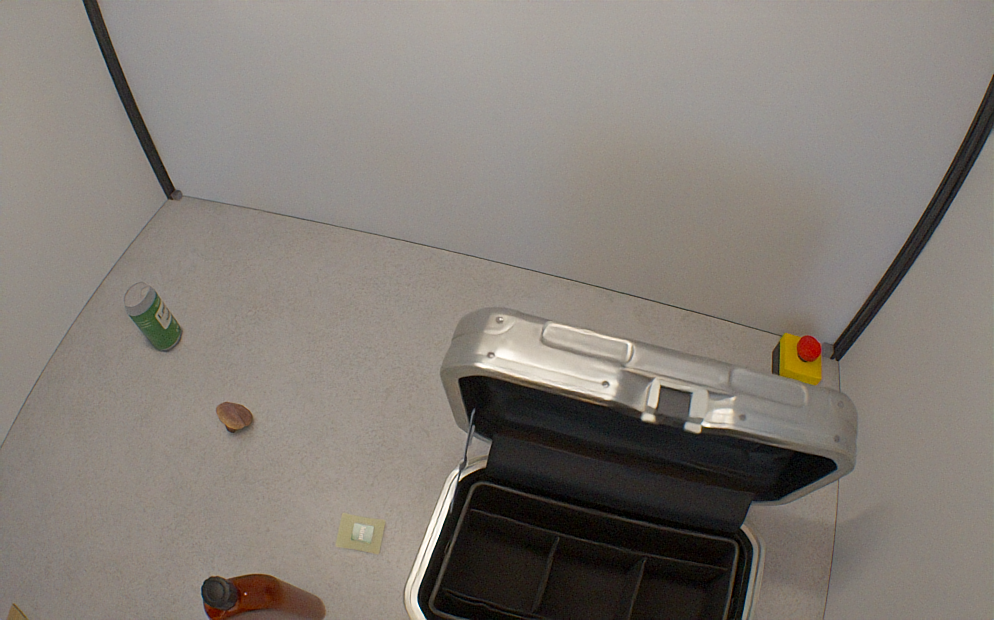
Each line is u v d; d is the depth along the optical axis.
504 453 0.556
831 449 0.337
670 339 0.803
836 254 0.633
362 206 0.900
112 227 0.911
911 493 0.445
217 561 0.614
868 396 0.627
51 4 0.572
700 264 0.750
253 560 0.618
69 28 0.635
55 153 0.714
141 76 0.788
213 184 0.986
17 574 0.556
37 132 0.657
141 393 0.766
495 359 0.394
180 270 0.921
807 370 0.697
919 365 0.503
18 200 0.660
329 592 0.598
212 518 0.650
